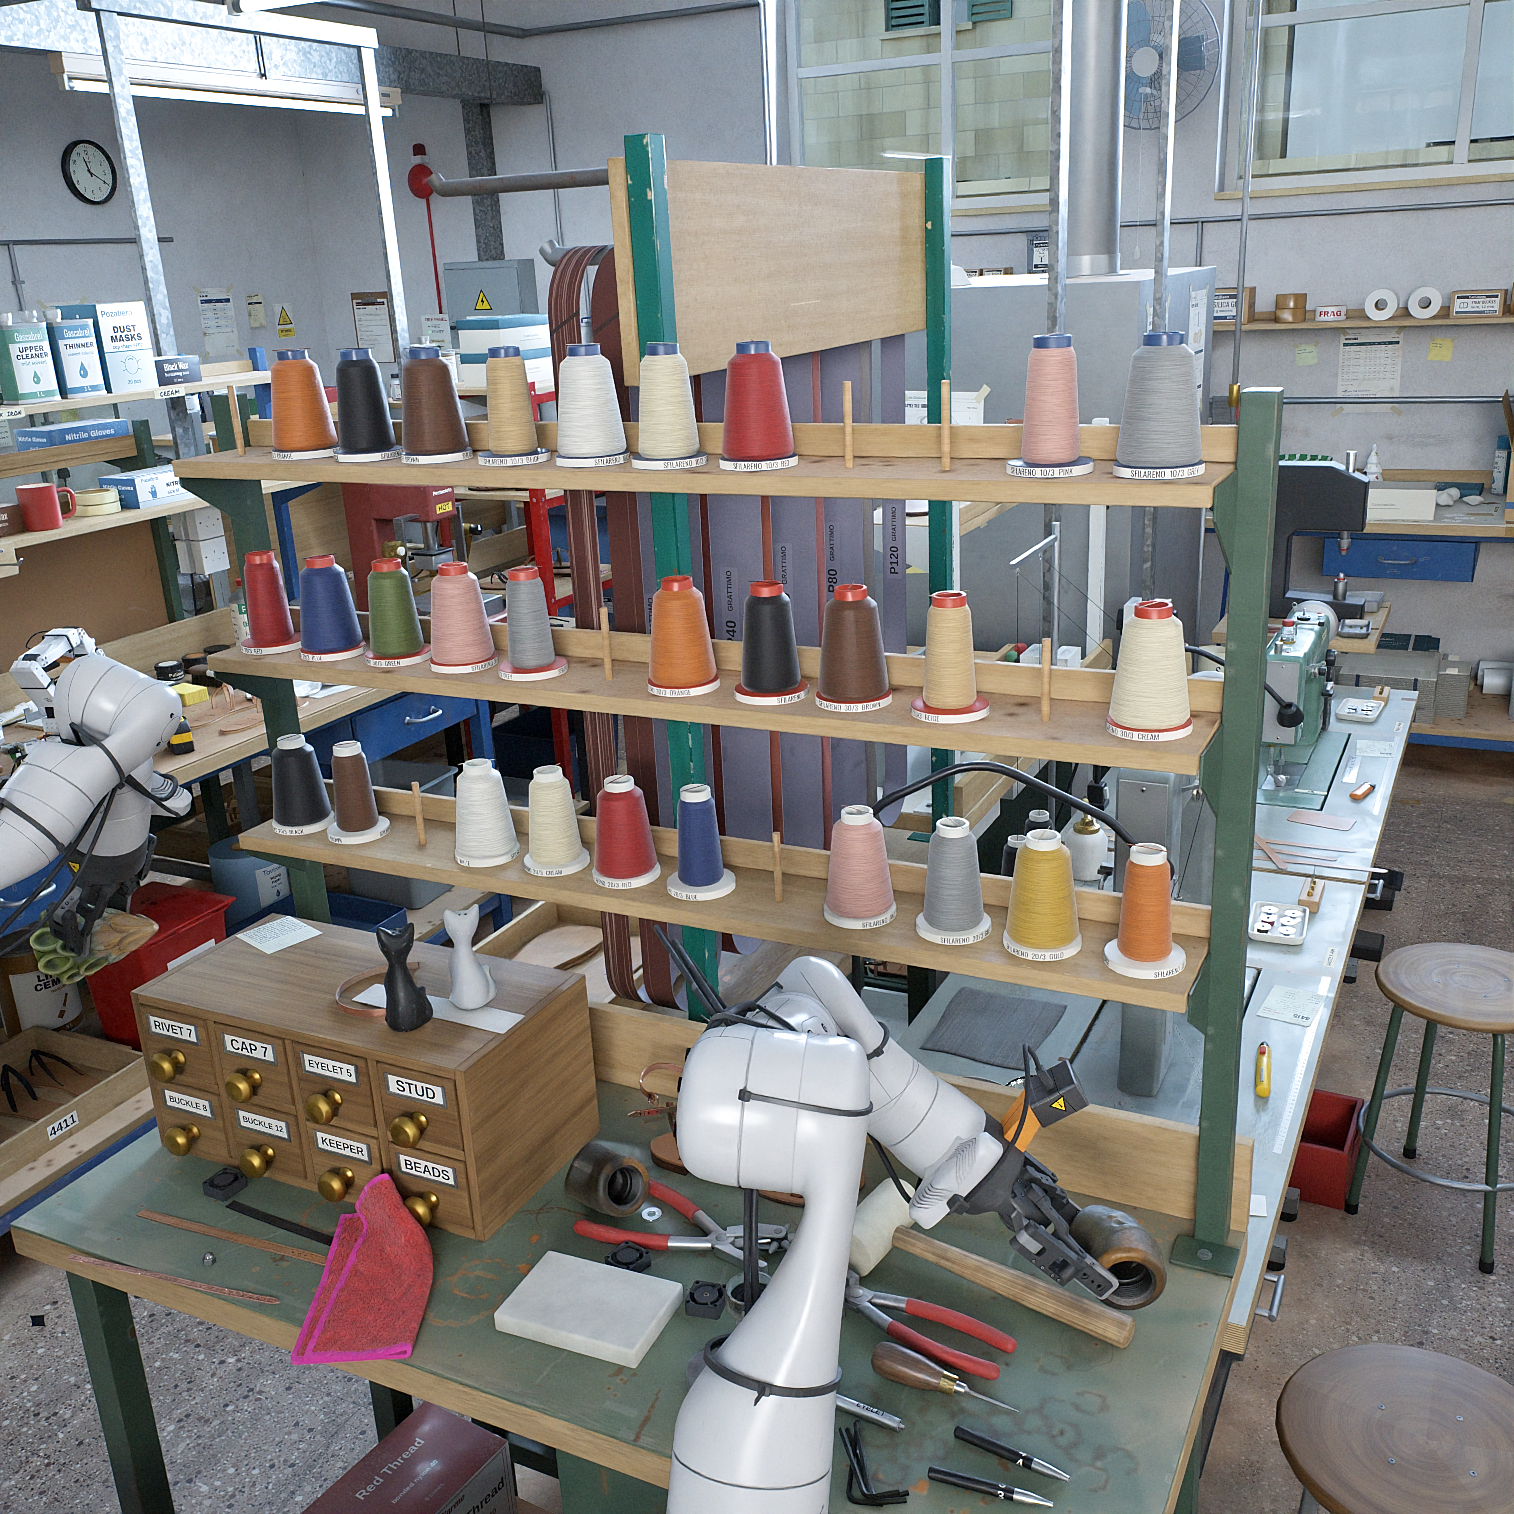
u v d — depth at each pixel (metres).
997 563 3.570
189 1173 1.670
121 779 1.326
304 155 7.231
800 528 2.073
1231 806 1.317
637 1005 2.009
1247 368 5.620
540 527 4.621
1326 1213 2.930
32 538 3.242
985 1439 1.232
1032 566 3.534
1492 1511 1.641
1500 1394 1.800
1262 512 1.227
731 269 1.691
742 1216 1.544
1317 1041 2.086
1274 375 5.586
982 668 1.403
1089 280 3.393
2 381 3.234
